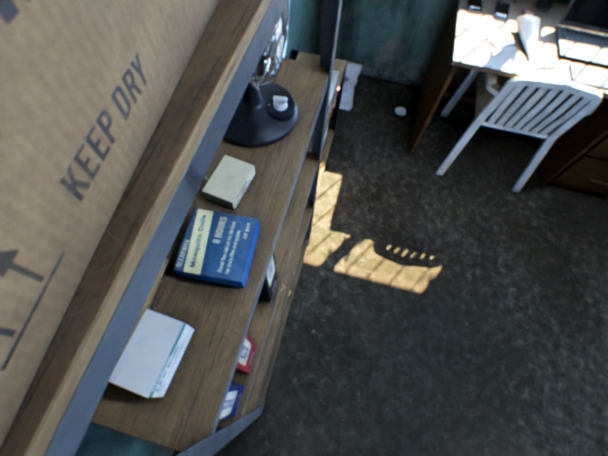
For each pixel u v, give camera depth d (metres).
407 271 1.938
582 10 1.644
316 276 1.911
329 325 1.797
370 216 2.085
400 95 2.534
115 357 0.207
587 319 1.845
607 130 1.736
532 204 2.154
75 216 0.174
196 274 0.626
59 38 0.143
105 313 0.186
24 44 0.128
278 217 0.723
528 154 2.328
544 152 1.921
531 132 1.850
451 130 2.401
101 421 0.552
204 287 0.653
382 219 2.078
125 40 0.185
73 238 0.175
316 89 0.888
